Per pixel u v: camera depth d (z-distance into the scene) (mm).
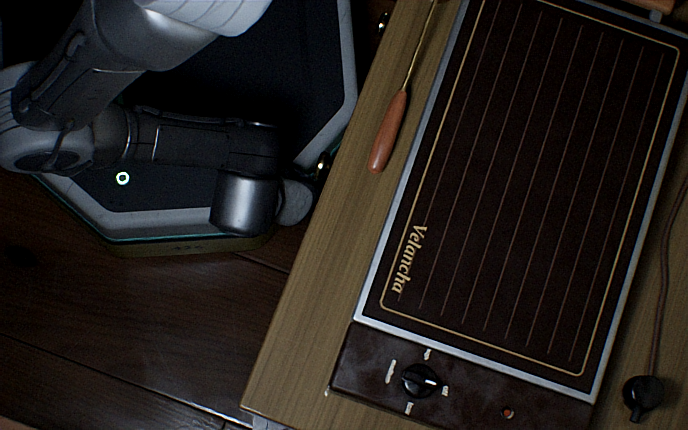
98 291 2203
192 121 1617
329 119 2020
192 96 2013
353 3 2335
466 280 1359
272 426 1594
